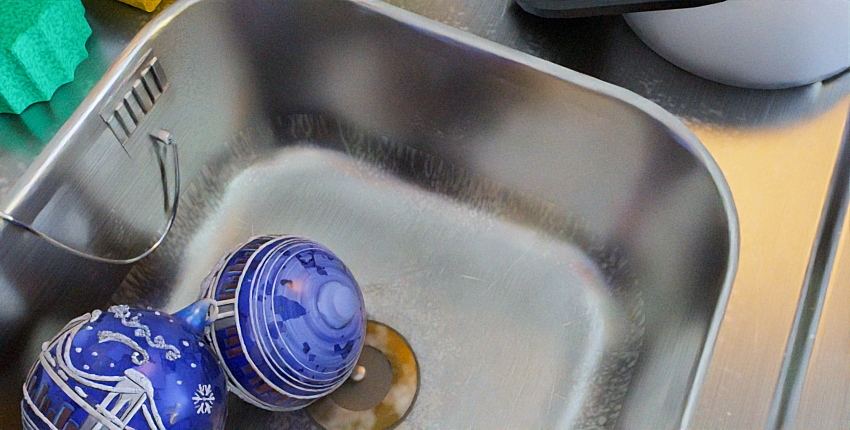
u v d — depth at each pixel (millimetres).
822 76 399
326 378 432
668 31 393
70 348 378
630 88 411
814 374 333
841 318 344
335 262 448
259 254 431
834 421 324
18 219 381
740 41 376
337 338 428
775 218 376
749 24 371
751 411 334
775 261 366
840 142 395
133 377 368
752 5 368
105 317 394
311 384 428
